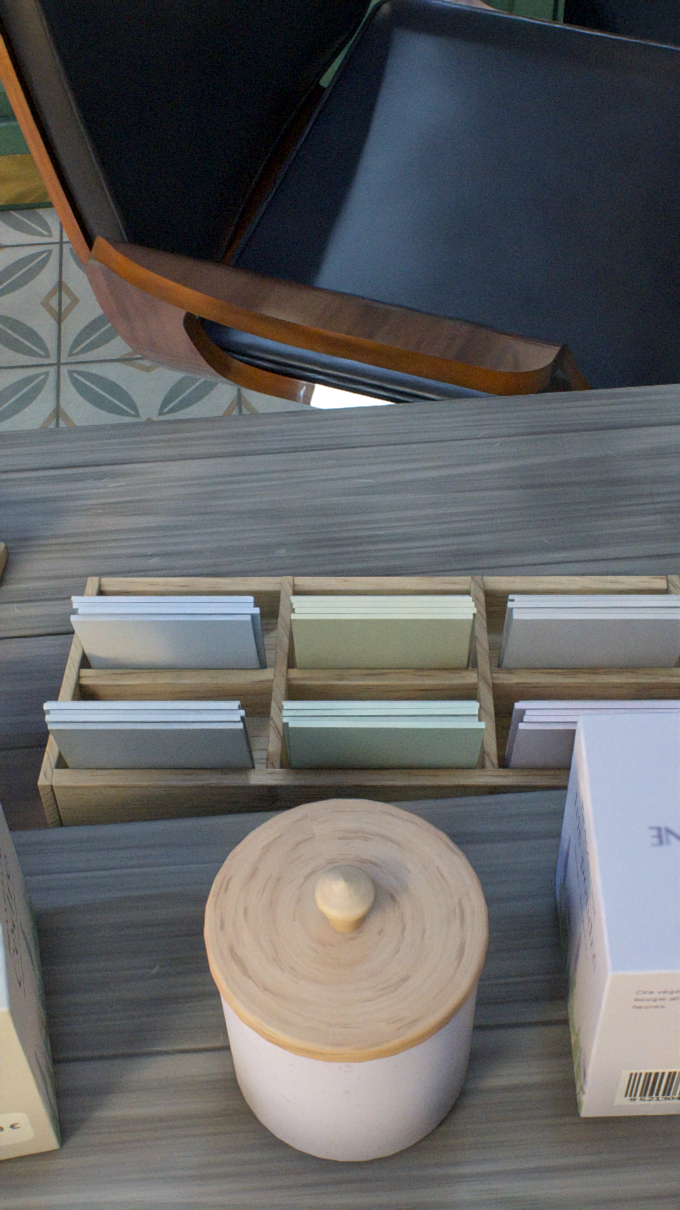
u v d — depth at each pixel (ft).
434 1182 1.841
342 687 2.747
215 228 4.412
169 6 4.126
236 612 2.569
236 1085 1.906
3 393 6.868
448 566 3.089
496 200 4.550
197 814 2.587
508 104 4.761
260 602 2.973
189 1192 1.841
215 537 3.138
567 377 3.668
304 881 1.712
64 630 3.033
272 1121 1.829
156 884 2.046
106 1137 1.877
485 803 2.096
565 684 2.732
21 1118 1.794
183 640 2.649
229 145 4.452
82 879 2.052
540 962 1.979
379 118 4.757
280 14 4.625
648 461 3.214
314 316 3.555
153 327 4.051
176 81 4.169
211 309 3.599
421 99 4.787
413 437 3.260
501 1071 1.908
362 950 1.668
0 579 3.096
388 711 2.378
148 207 4.041
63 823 2.613
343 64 4.937
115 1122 1.886
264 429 3.280
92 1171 1.857
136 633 2.624
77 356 6.971
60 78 3.749
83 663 2.801
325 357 4.278
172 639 2.646
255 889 1.709
